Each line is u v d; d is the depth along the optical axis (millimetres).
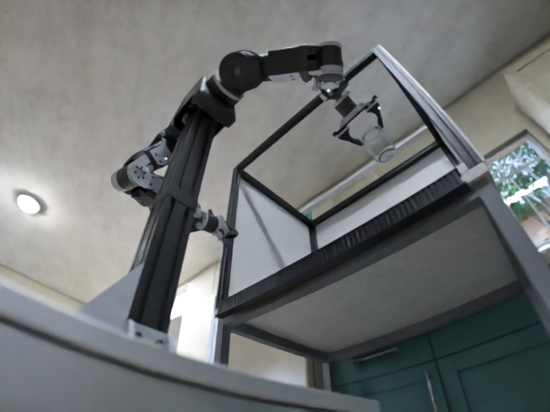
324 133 2475
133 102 2310
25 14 1785
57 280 4446
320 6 1789
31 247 3825
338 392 1154
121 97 2277
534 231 5042
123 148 2628
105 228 3438
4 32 1861
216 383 180
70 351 133
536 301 706
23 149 2635
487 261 703
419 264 709
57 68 2085
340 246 662
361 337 1048
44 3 1744
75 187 2982
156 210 506
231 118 735
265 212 1489
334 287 786
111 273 4160
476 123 1933
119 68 2107
